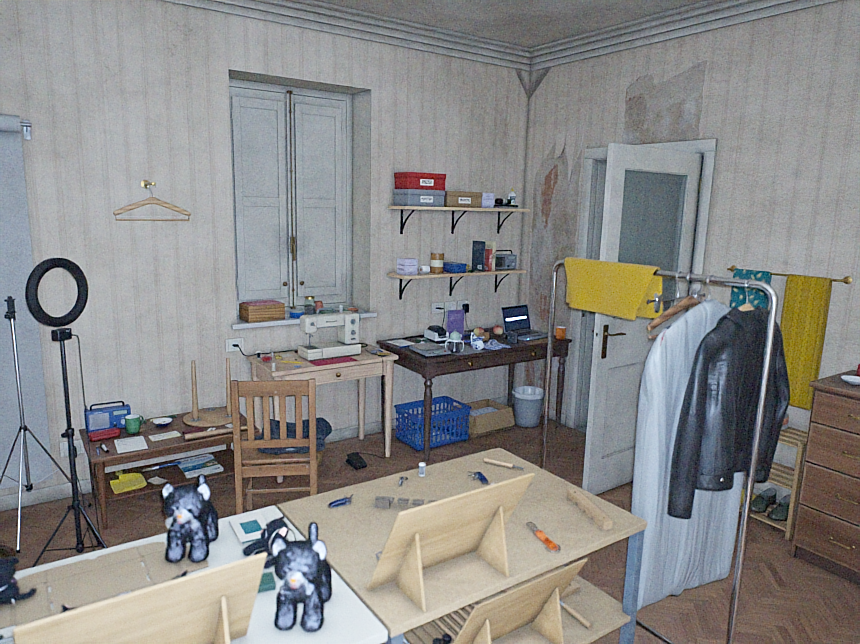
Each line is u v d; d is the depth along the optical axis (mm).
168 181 3738
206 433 3573
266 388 3066
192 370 3732
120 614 1171
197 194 3844
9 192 3283
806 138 3463
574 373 5018
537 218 5236
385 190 4580
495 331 5049
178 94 3689
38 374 3498
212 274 3976
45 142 3359
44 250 3440
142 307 3774
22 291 3394
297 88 4373
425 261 4887
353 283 4851
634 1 3759
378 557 1801
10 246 3328
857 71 3234
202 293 3961
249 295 4405
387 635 1539
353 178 4706
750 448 2045
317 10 3974
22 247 3359
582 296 2559
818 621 2751
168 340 3892
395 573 1673
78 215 3503
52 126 3365
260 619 1532
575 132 4819
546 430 2833
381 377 4759
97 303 3632
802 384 3498
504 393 5614
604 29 4324
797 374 3516
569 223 4948
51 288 3489
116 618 1173
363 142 4534
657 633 2418
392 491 2232
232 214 3984
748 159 3738
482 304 5291
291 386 3084
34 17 3242
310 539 1627
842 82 3295
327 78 4188
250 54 3882
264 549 1756
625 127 4438
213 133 3837
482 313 5308
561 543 1914
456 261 5059
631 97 4375
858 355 3343
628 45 4343
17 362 3216
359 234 4703
